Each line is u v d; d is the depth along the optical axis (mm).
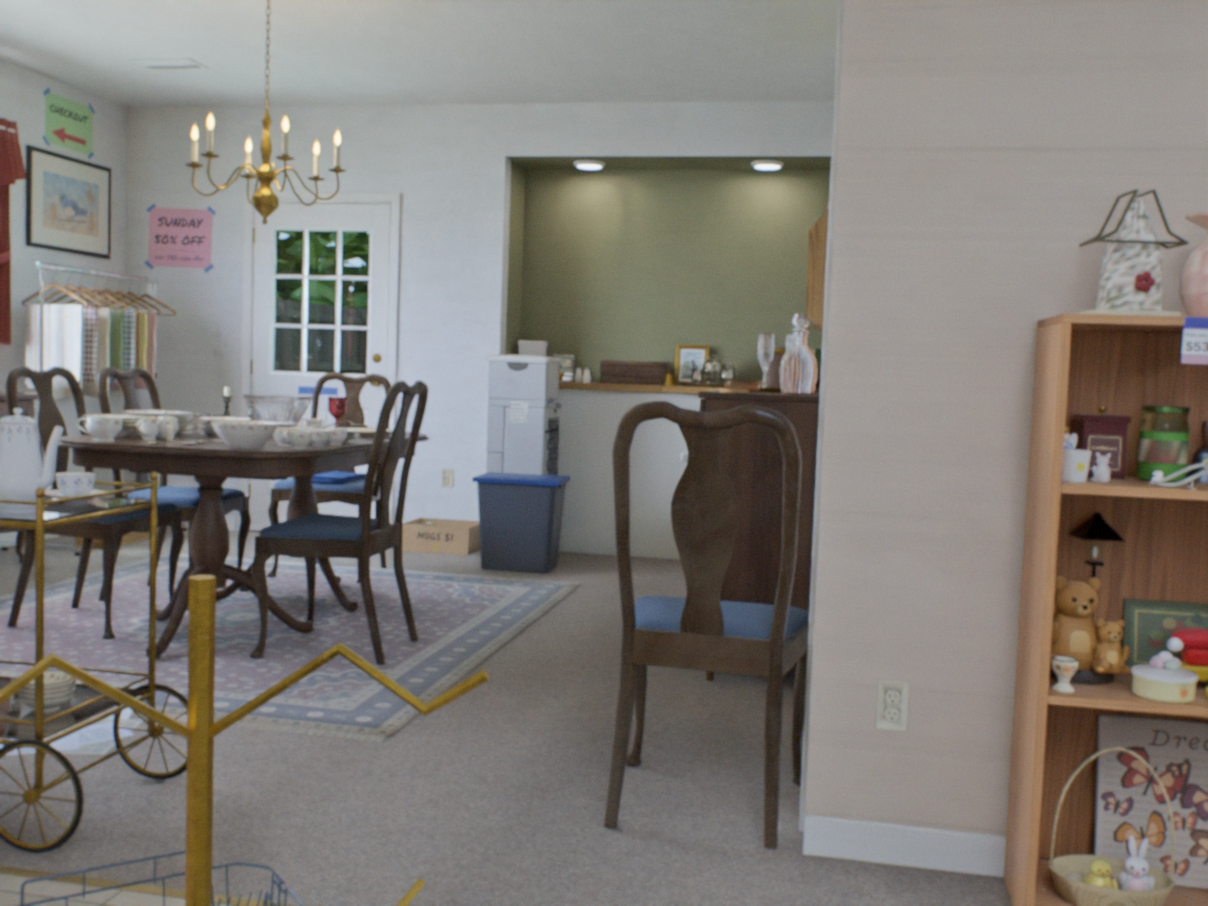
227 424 4168
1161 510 2502
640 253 7272
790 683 4220
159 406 5482
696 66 5928
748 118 6652
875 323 2624
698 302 7219
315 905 2377
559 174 7344
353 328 7209
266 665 4185
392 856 2625
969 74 2554
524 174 7368
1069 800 2574
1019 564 2594
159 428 4536
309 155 7188
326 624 4865
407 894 431
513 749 3386
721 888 2522
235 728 3487
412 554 6748
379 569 6193
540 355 7258
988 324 2577
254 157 7261
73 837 2666
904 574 2644
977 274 2575
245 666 4162
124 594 5321
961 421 2600
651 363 6957
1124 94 2494
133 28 5600
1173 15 2466
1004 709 2618
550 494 6218
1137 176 2499
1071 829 2577
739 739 3553
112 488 7459
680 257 7225
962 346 2590
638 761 3270
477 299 7031
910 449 2625
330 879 2498
